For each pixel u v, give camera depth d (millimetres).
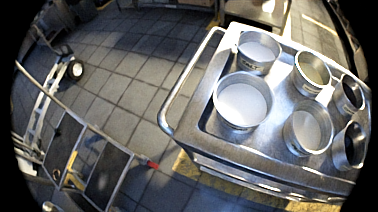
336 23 1722
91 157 1190
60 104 783
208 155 344
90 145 1240
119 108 1366
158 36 1729
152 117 1290
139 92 1412
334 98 373
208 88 405
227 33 490
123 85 1473
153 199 1010
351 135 302
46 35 2256
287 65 454
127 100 1391
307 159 325
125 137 1240
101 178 835
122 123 1298
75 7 2021
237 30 494
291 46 445
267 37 433
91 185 816
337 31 1769
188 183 1042
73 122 777
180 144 373
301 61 426
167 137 1205
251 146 365
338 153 277
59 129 751
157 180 1070
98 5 2685
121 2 2446
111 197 782
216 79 414
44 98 1628
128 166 864
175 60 1524
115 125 1297
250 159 319
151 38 1730
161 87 1405
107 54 1730
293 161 331
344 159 249
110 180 826
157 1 1825
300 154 315
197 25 1742
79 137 734
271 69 430
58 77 1338
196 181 1042
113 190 799
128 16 2088
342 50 1415
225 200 959
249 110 371
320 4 2023
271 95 339
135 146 1199
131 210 978
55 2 1609
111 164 871
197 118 374
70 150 700
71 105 1472
